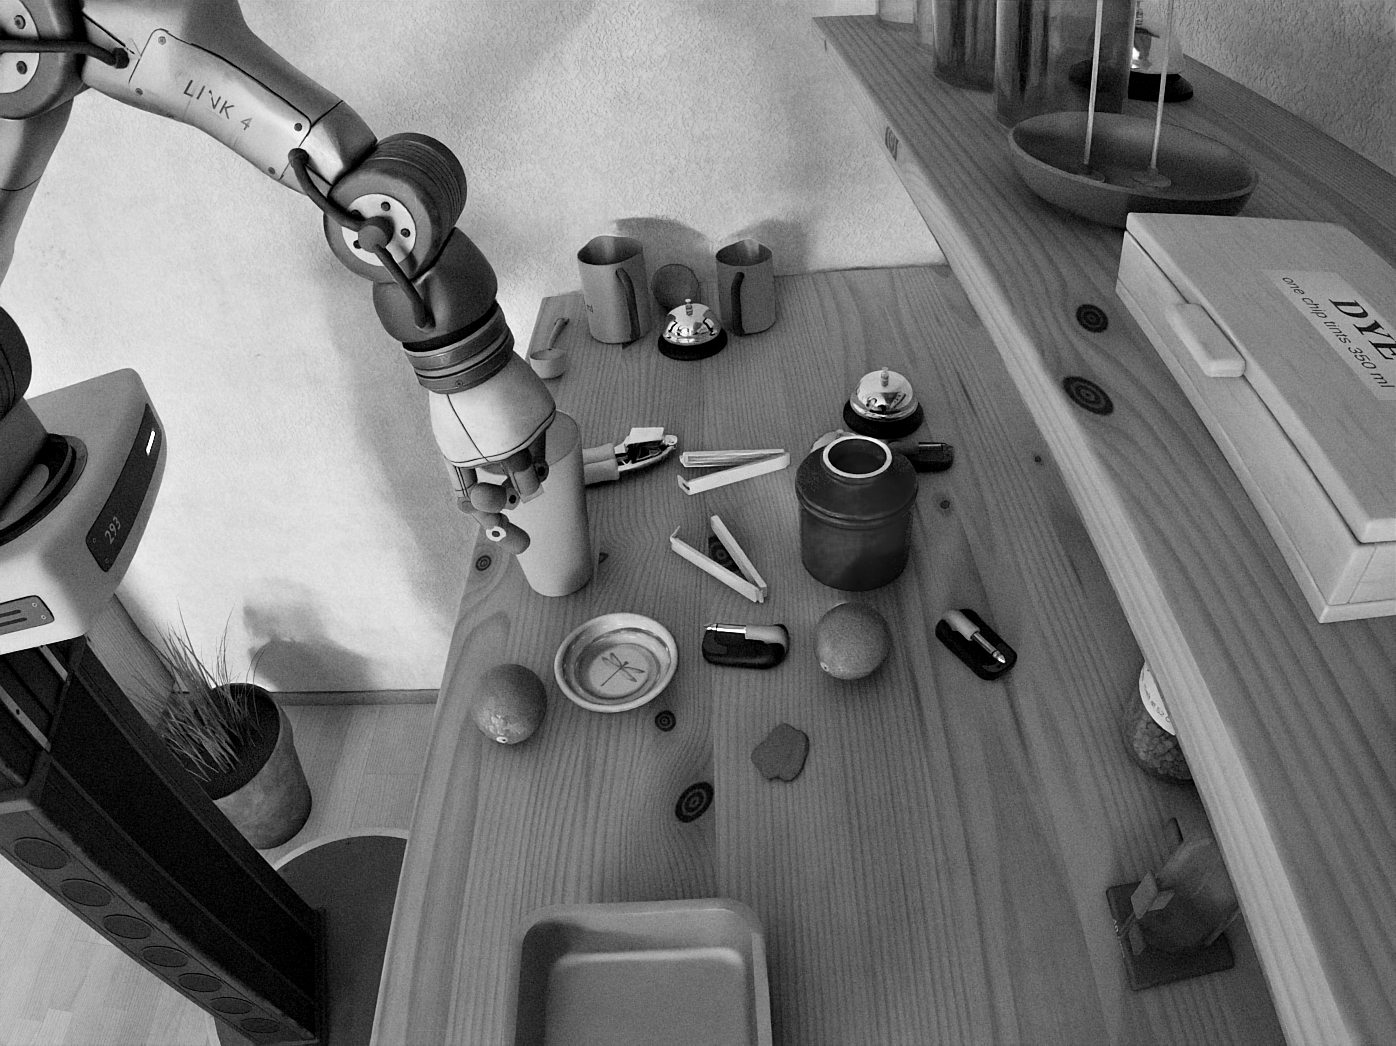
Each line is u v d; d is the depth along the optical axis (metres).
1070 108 0.460
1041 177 0.322
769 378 0.992
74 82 0.348
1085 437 0.229
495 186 1.113
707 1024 0.473
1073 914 0.499
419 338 0.452
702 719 0.650
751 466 0.852
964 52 0.573
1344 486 0.159
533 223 1.149
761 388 0.978
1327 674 0.160
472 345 0.460
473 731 0.658
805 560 0.750
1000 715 0.624
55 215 1.088
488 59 1.003
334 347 1.264
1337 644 0.165
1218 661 0.167
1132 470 0.216
